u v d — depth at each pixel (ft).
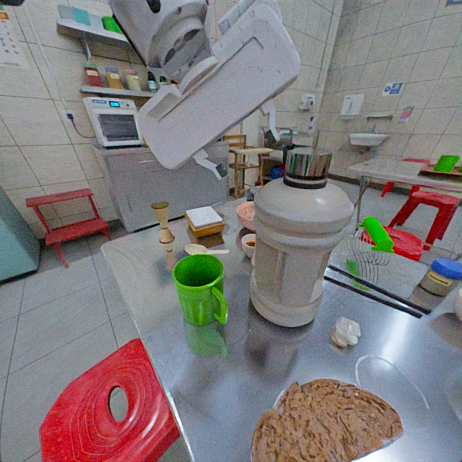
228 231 1.980
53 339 3.433
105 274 4.801
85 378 1.696
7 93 4.320
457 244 6.050
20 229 4.706
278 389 0.833
